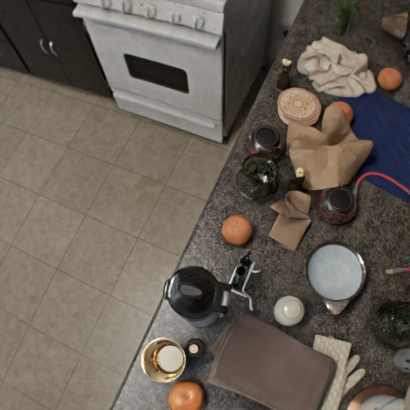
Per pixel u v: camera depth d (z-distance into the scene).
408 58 0.904
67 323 1.659
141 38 1.314
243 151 0.868
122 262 1.739
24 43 1.690
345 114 0.831
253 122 0.892
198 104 1.588
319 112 0.867
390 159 0.850
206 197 1.824
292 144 0.860
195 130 1.810
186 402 0.661
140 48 1.374
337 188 0.767
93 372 1.590
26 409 1.541
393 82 0.872
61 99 2.046
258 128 0.822
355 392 0.698
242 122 1.948
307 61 0.946
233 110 1.755
